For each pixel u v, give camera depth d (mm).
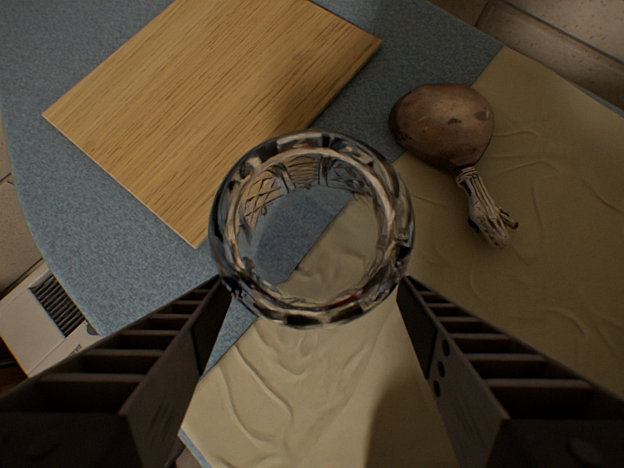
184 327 83
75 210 201
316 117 210
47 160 213
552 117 202
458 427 71
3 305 581
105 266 188
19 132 222
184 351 80
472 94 194
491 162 194
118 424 54
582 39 295
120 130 210
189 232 185
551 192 186
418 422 154
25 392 62
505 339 79
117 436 53
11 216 575
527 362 71
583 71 314
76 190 205
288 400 160
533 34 320
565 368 68
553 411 66
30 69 240
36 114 226
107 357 72
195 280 182
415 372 161
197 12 240
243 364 166
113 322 177
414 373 160
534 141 197
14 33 252
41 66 240
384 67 222
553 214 182
